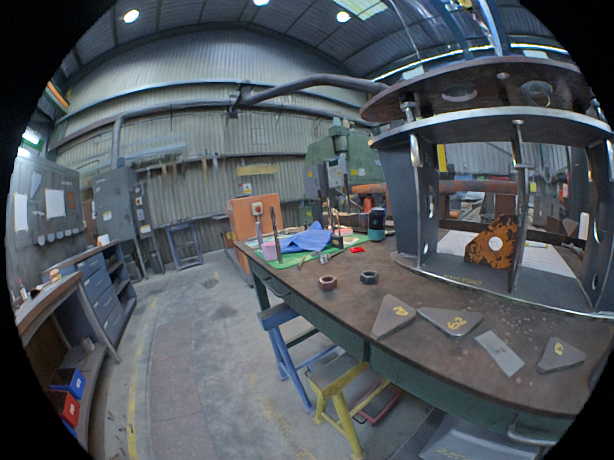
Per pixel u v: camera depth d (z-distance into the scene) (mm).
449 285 269
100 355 538
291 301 507
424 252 346
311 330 1139
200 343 1205
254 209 1965
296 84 2178
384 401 639
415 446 309
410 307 227
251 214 2020
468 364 120
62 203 646
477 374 104
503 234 240
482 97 187
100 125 1672
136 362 824
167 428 423
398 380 232
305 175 4158
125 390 525
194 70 2900
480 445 114
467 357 129
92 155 1835
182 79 2794
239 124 4103
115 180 1971
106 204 1921
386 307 238
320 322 396
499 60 77
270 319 655
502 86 126
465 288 242
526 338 106
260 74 4045
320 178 3840
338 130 3176
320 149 3898
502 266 249
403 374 222
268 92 2465
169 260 3609
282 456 438
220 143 3936
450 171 5143
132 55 1414
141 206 2462
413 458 263
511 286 184
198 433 471
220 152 4003
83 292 596
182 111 3116
